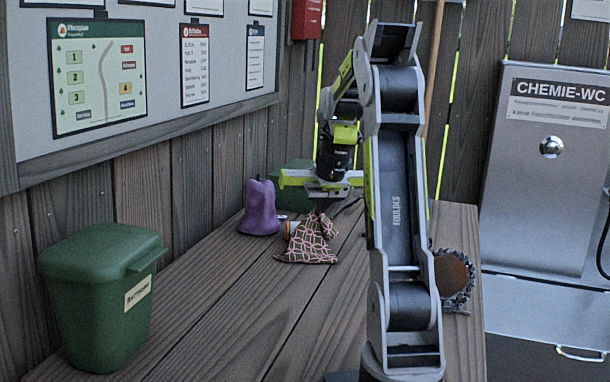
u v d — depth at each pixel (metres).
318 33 1.619
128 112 0.800
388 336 0.614
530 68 1.587
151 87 0.855
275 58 1.396
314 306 0.842
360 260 1.021
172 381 0.647
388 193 0.635
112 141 0.757
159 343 0.722
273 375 0.670
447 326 0.809
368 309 0.606
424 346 0.571
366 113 0.642
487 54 1.734
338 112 0.857
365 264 1.005
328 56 1.879
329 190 0.958
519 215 1.717
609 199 1.670
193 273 0.927
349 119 0.875
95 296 0.597
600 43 1.628
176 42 0.909
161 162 0.948
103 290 0.596
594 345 1.335
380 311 0.560
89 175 0.763
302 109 1.765
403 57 0.669
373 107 0.612
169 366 0.675
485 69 1.748
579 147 1.609
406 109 0.631
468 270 0.832
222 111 1.097
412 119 0.607
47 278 0.606
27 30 0.588
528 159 1.661
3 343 0.634
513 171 1.684
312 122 1.910
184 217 1.061
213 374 0.665
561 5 1.630
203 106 1.038
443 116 1.827
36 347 0.696
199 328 0.763
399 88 0.611
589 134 1.590
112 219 0.831
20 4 0.567
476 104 1.786
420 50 1.789
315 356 0.714
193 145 1.056
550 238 1.709
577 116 1.584
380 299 0.562
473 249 1.111
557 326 1.424
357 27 1.824
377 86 0.606
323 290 0.895
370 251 0.618
